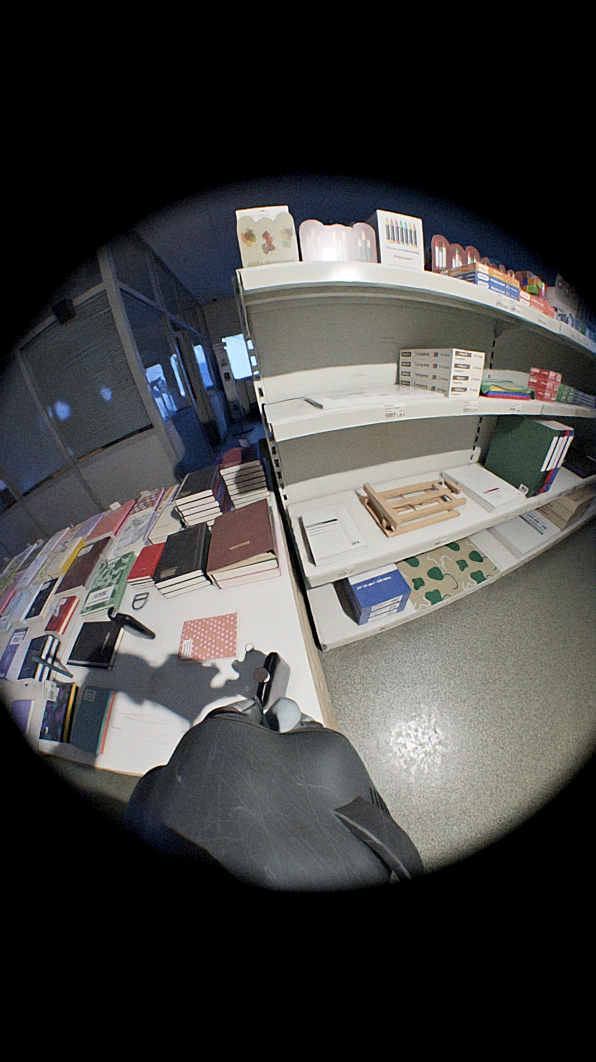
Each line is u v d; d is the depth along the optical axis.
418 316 0.520
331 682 0.817
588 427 1.034
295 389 0.620
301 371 0.588
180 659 0.395
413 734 0.612
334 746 0.055
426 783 0.469
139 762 0.235
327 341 0.543
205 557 0.577
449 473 0.875
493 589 0.991
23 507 1.355
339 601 0.953
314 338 0.530
